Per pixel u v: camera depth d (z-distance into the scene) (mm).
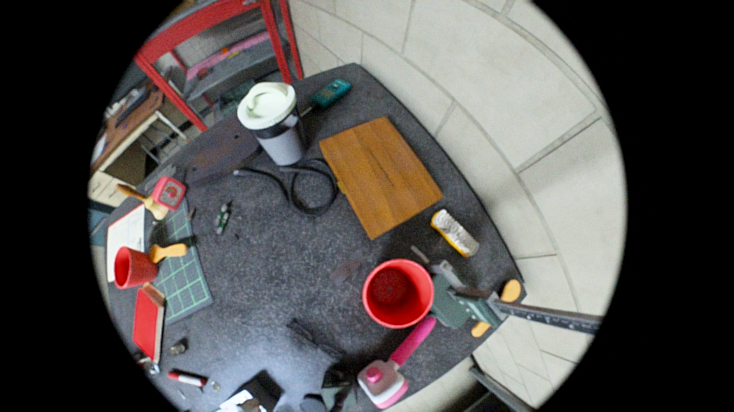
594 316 58
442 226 358
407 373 289
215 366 270
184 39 545
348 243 369
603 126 110
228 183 401
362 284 346
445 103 375
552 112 172
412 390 275
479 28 192
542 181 243
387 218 348
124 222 355
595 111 113
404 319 256
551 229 255
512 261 359
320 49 772
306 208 387
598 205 151
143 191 390
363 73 524
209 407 228
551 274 277
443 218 363
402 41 356
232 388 256
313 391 272
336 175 388
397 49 389
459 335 312
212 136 415
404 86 465
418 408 881
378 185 367
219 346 287
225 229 368
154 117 791
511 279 346
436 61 318
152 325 258
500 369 634
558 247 249
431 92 392
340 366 294
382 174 374
